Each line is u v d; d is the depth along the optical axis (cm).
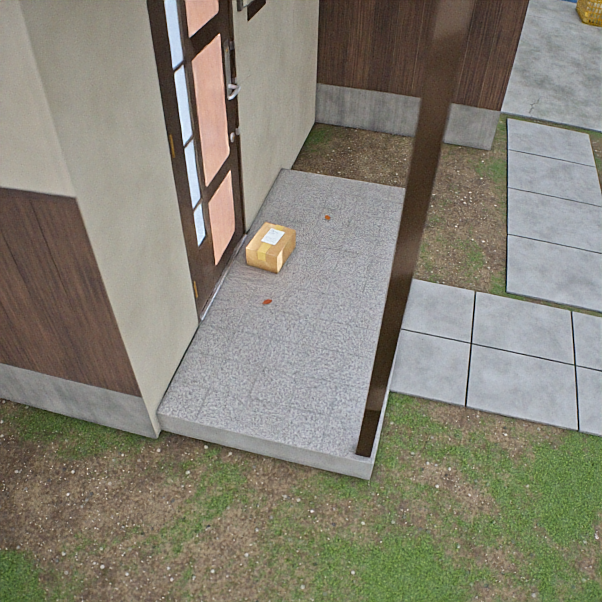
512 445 273.4
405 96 433.6
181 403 268.4
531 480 261.2
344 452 252.7
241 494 256.1
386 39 402.8
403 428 279.3
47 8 129.7
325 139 453.2
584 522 247.3
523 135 464.2
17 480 257.9
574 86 511.7
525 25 569.6
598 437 276.2
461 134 445.4
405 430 278.6
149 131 198.8
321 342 293.5
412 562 236.6
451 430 278.7
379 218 360.9
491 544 241.4
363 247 342.2
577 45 550.2
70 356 235.7
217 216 292.5
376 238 347.9
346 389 274.8
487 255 363.7
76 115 154.3
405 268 163.5
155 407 263.8
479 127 436.5
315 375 279.9
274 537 243.3
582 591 227.2
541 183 417.2
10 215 177.4
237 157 303.2
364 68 424.8
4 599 222.7
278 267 323.8
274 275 325.3
